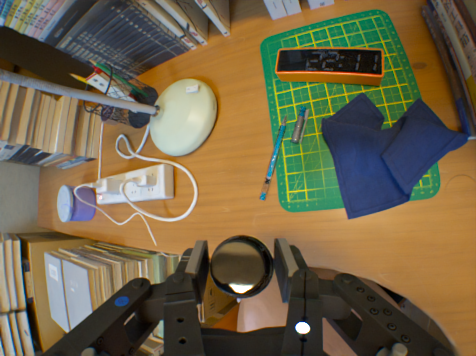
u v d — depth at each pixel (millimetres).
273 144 317
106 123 498
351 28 270
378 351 60
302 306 69
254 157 333
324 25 290
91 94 282
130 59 425
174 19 347
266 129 327
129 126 487
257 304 315
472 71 145
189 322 64
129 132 484
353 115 264
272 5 303
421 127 206
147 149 446
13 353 438
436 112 215
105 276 403
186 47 409
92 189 545
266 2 297
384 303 68
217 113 371
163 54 421
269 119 326
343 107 272
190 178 379
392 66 241
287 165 305
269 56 331
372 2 256
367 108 253
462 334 169
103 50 381
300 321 62
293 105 307
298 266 108
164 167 379
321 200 279
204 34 391
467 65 151
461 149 198
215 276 116
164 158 420
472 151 190
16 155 441
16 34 352
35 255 581
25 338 484
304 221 290
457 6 137
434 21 201
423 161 210
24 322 496
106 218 501
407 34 232
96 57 399
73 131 493
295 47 311
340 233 266
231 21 379
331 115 280
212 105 353
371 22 255
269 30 338
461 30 143
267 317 284
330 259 268
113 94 405
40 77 564
